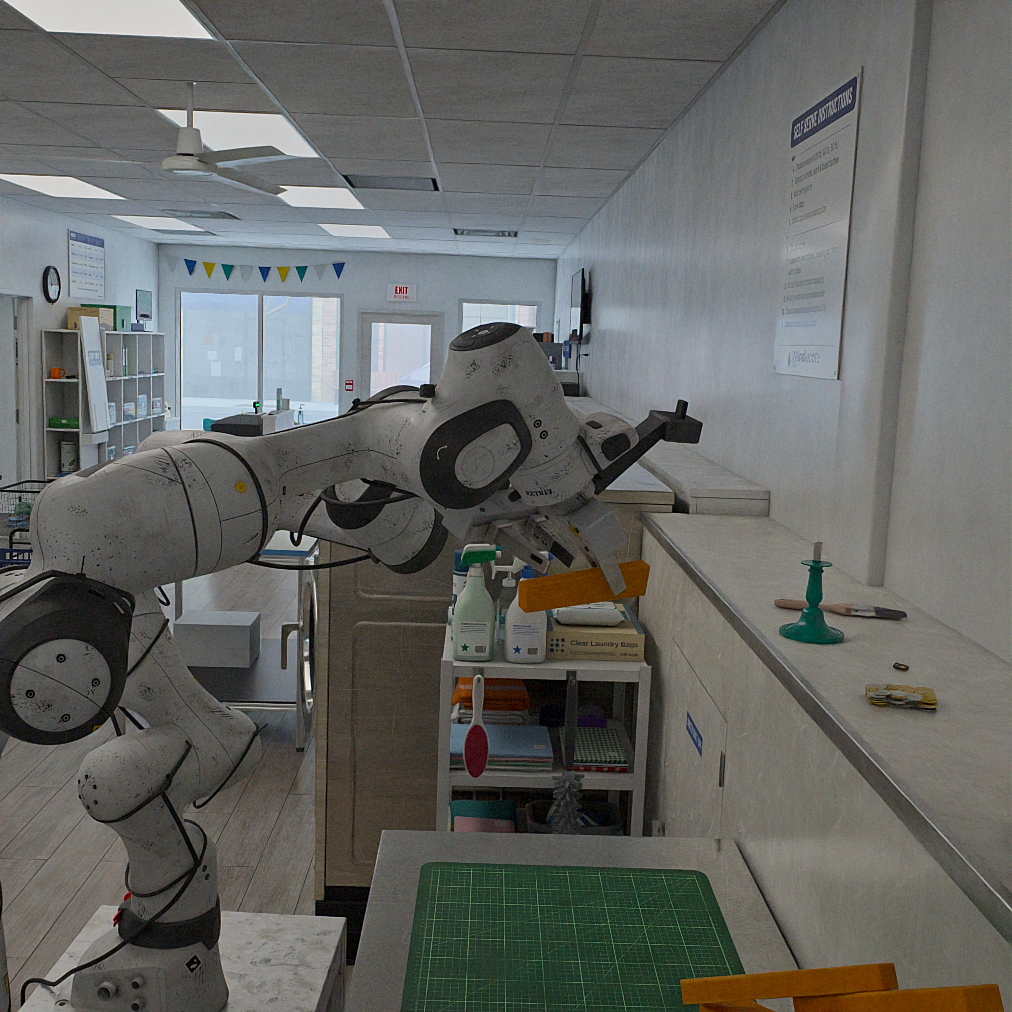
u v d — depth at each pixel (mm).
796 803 1583
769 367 3191
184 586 8066
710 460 3927
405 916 1619
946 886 1081
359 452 1090
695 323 4329
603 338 7623
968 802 1161
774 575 2308
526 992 1437
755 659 1840
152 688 1477
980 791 1192
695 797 2286
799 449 2864
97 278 10854
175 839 1438
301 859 3935
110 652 817
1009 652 1707
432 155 5988
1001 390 1762
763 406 3243
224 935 1699
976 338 1858
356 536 1313
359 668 3188
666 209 5126
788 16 3116
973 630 1832
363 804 3244
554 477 1079
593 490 1128
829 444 2620
